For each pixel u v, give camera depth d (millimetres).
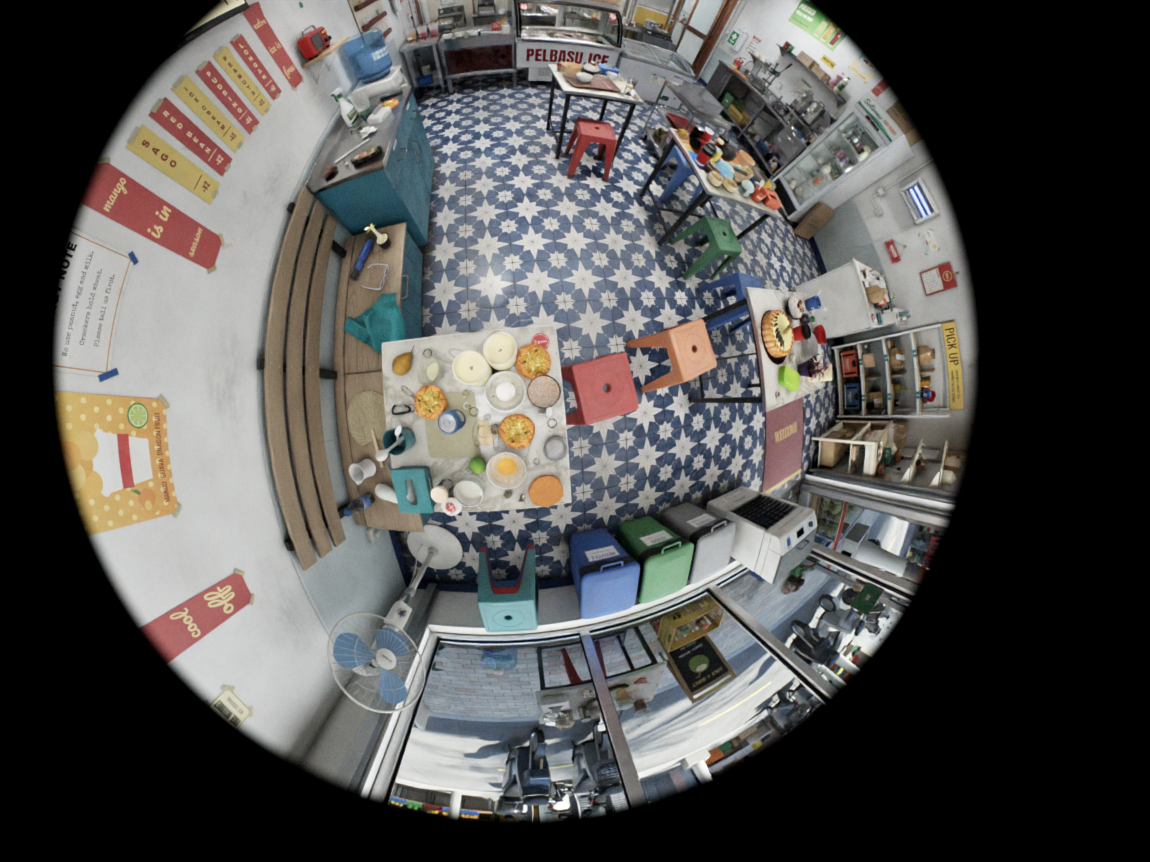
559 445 827
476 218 1731
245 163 412
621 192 1783
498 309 1644
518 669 1246
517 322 1635
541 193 1766
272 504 567
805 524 661
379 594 978
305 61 417
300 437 776
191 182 231
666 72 1510
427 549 1399
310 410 871
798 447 1505
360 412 1113
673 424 1558
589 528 1471
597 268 1686
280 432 669
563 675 1223
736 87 1565
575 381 1148
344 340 1166
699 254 1724
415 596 1205
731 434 1543
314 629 446
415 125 1167
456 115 1926
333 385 1137
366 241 1180
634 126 1939
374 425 1107
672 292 1674
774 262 1754
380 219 1242
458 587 1353
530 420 826
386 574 1139
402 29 1119
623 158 1847
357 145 872
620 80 1126
